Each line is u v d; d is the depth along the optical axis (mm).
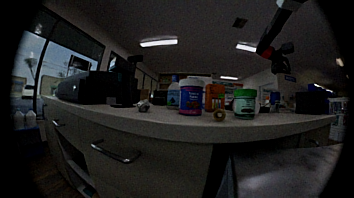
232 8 933
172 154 148
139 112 198
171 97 339
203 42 2092
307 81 1929
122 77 270
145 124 130
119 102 393
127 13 1112
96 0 622
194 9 1116
